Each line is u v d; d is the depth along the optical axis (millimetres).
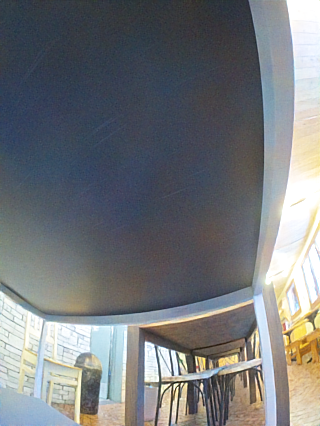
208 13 120
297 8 877
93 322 750
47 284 548
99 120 198
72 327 1942
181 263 415
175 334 1225
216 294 566
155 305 618
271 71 126
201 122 201
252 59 144
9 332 1098
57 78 157
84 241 360
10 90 149
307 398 659
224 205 292
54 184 258
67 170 243
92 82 167
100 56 149
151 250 378
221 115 193
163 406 2178
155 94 180
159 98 183
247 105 181
